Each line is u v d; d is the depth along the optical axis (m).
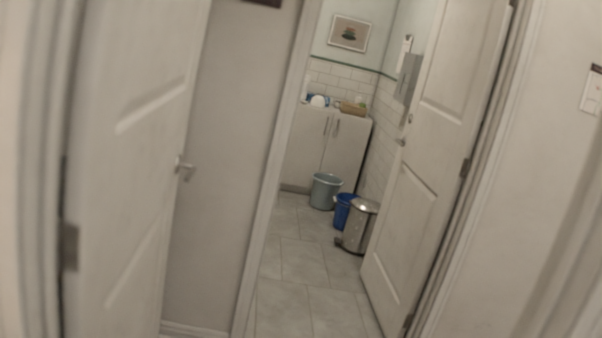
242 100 1.696
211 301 1.948
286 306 2.482
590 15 1.671
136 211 0.998
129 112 0.818
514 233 1.952
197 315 1.966
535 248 1.988
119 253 0.912
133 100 0.809
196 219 1.826
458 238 1.936
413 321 2.177
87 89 0.602
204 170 1.767
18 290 0.540
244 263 1.900
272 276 2.754
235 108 1.703
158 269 1.455
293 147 4.083
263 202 1.806
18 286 0.538
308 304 2.551
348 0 4.070
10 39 0.443
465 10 2.161
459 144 2.011
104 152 0.701
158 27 0.851
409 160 2.561
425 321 2.061
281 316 2.380
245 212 1.831
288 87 1.676
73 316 0.712
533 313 0.738
